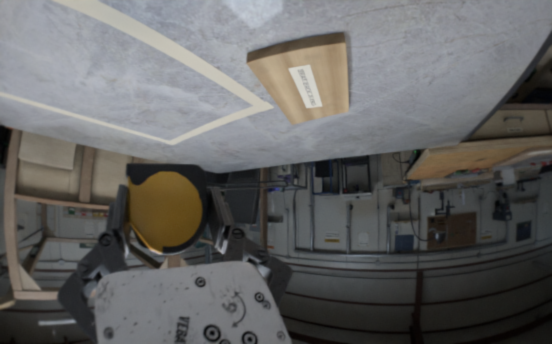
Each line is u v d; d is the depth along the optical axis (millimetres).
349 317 3782
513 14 71
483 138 562
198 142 593
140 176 122
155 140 544
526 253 1819
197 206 144
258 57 225
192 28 178
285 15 175
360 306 3716
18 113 150
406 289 3298
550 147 312
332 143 627
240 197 2093
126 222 102
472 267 2612
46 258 1398
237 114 417
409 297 3226
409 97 321
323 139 590
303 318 4309
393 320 3282
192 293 78
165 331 57
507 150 486
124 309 54
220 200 145
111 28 134
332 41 197
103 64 184
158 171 132
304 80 270
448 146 615
